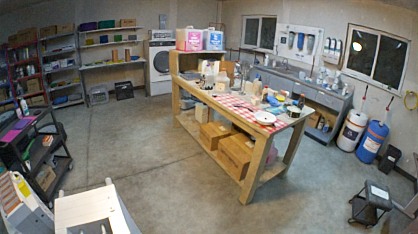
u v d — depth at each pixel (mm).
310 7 2470
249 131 1217
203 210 1356
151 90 3725
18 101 2184
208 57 2593
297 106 1312
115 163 1769
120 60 3416
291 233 1092
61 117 2541
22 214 311
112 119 2708
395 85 4343
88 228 474
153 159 1936
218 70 1898
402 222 713
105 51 3366
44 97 2556
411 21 965
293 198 1462
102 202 581
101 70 3482
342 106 1932
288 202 1422
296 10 2742
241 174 1413
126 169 1714
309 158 2056
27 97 2303
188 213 1313
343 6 1925
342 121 2448
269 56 3639
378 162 1789
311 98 2366
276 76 2879
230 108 1311
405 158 1359
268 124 1067
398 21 1174
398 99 1477
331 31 2282
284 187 1614
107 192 639
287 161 1637
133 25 3277
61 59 2767
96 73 3432
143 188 1511
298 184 1638
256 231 1151
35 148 1072
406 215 756
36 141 1166
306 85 2402
